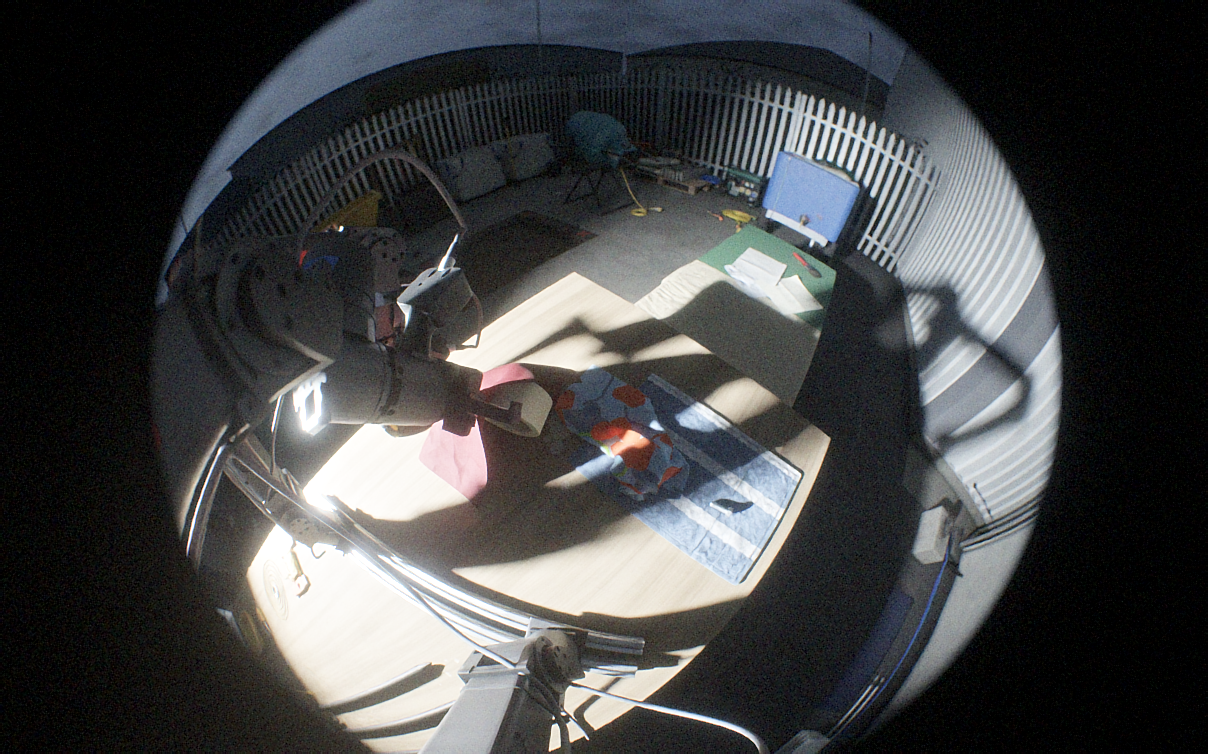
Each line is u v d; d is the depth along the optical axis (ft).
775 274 3.434
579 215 8.932
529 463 1.198
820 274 3.582
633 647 0.683
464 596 0.772
